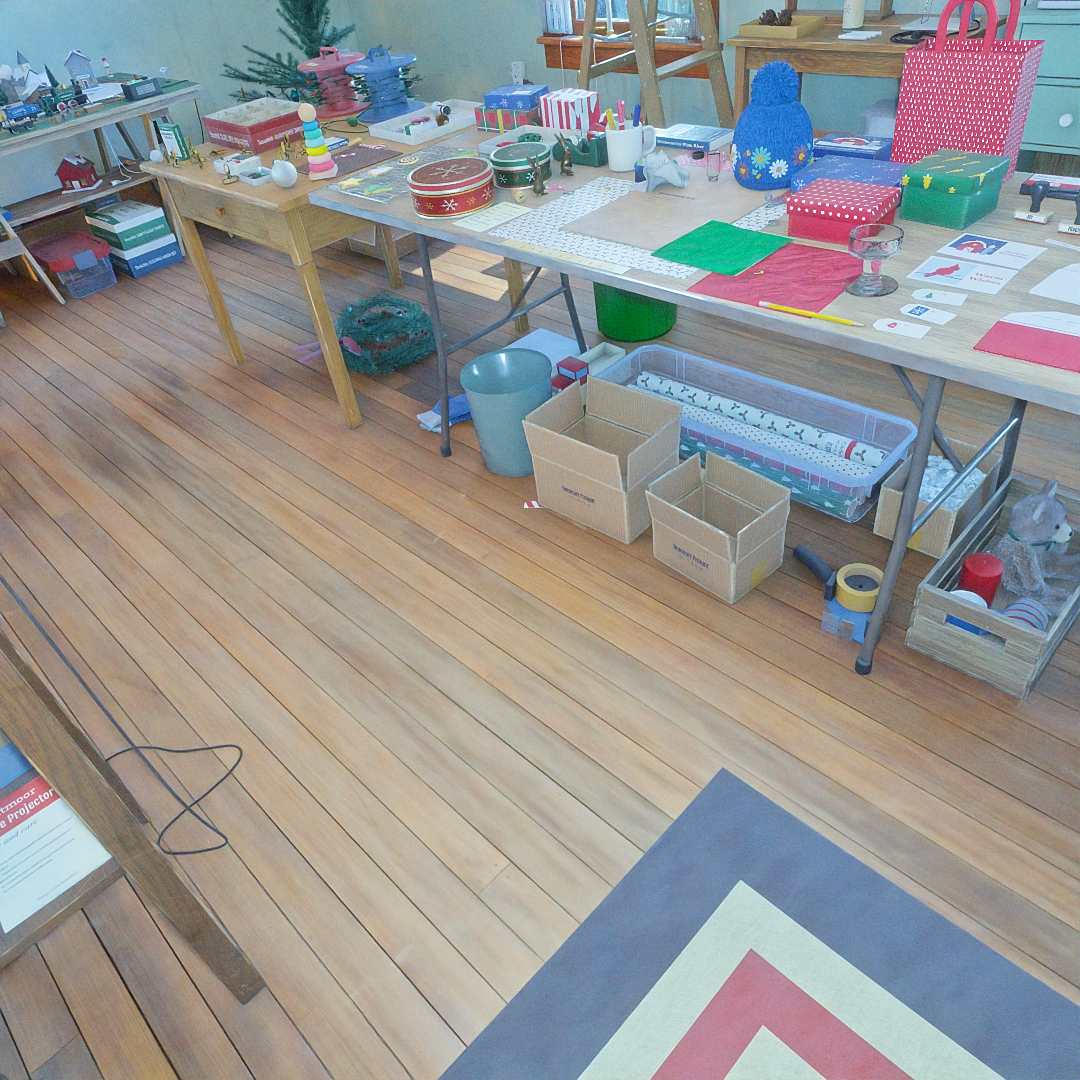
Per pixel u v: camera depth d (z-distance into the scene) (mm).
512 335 3002
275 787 1634
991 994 1199
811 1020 1202
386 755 1659
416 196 1834
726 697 1663
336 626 1961
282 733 1735
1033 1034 1155
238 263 3934
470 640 1871
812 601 1832
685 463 1935
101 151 4291
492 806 1541
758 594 1868
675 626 1826
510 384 2383
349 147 2488
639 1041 1209
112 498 2516
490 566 2055
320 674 1850
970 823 1402
